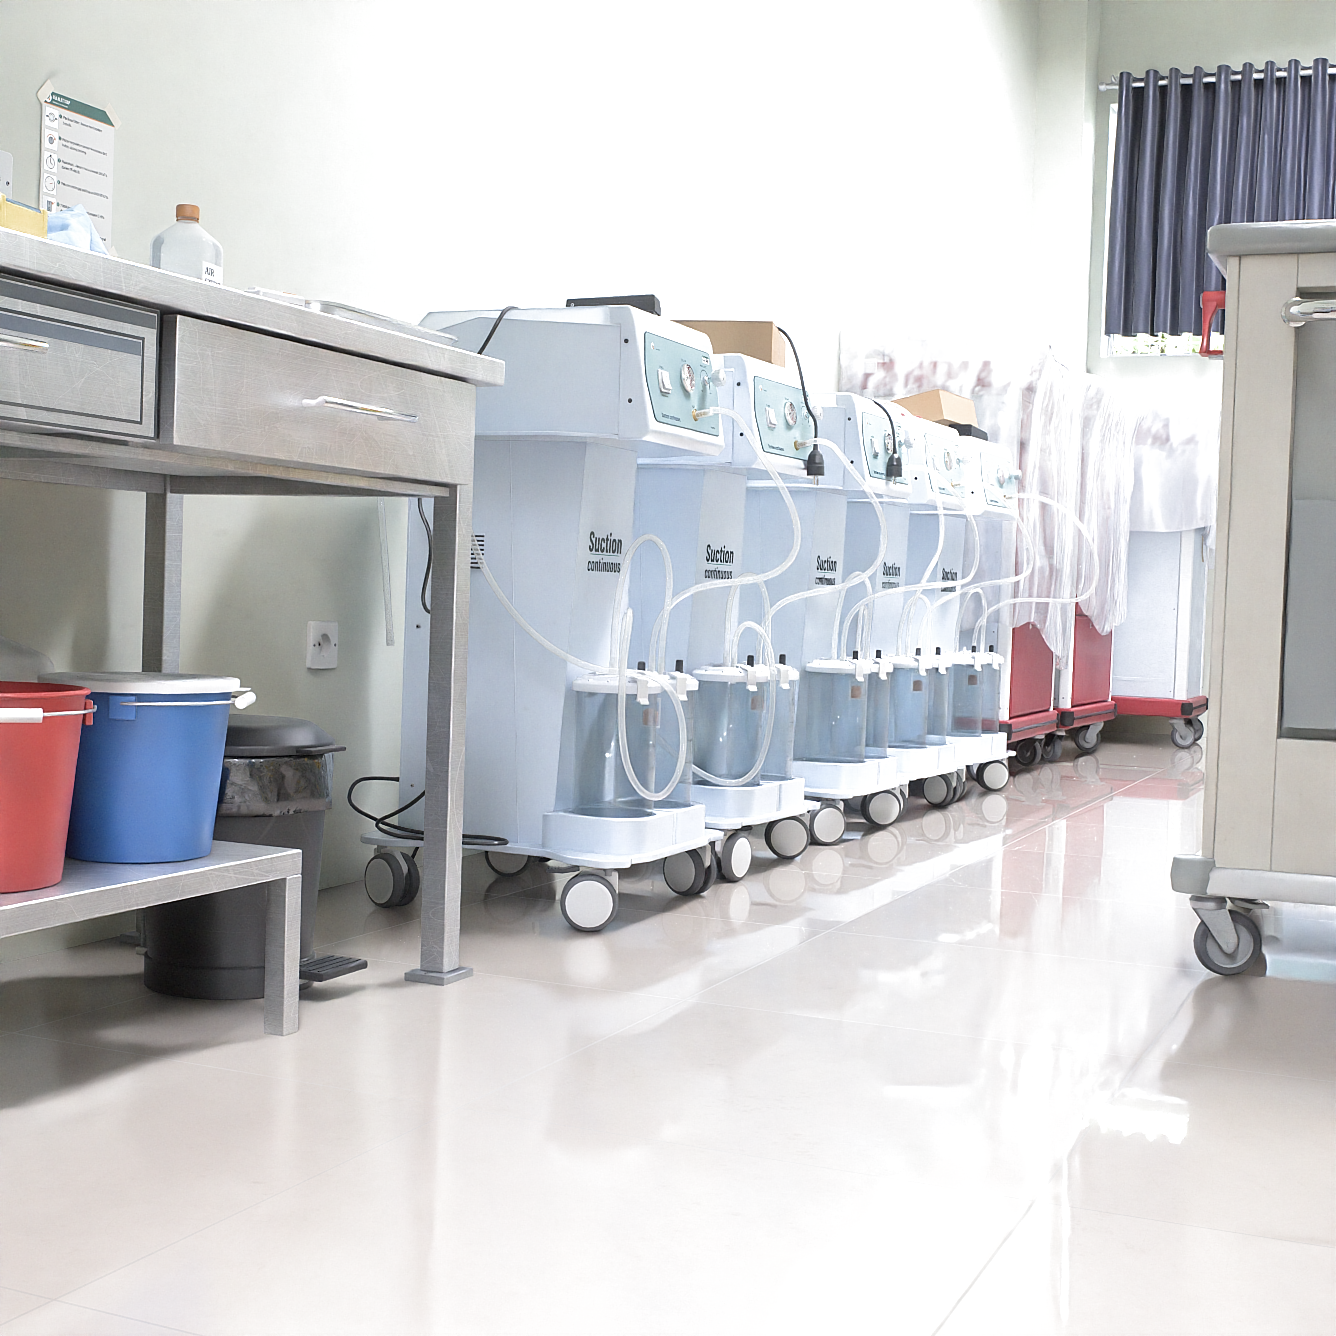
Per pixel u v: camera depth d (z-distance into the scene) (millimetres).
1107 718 6873
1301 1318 1408
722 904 3235
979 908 3285
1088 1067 2169
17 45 2475
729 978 2610
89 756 2024
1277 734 2692
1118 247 7987
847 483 4093
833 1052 2202
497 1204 1614
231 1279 1416
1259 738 2692
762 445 3500
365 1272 1442
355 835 3337
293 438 2106
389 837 3080
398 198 3366
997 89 7373
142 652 2708
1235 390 2695
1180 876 2713
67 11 2558
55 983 2419
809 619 4226
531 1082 2021
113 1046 2106
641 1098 1972
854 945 2892
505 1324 1349
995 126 7370
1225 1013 2485
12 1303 1350
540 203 3870
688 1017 2359
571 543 3054
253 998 2371
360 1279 1427
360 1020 2279
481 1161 1734
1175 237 7981
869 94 5866
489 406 3044
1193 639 7413
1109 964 2805
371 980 2512
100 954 2615
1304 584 2667
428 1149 1765
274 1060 2073
